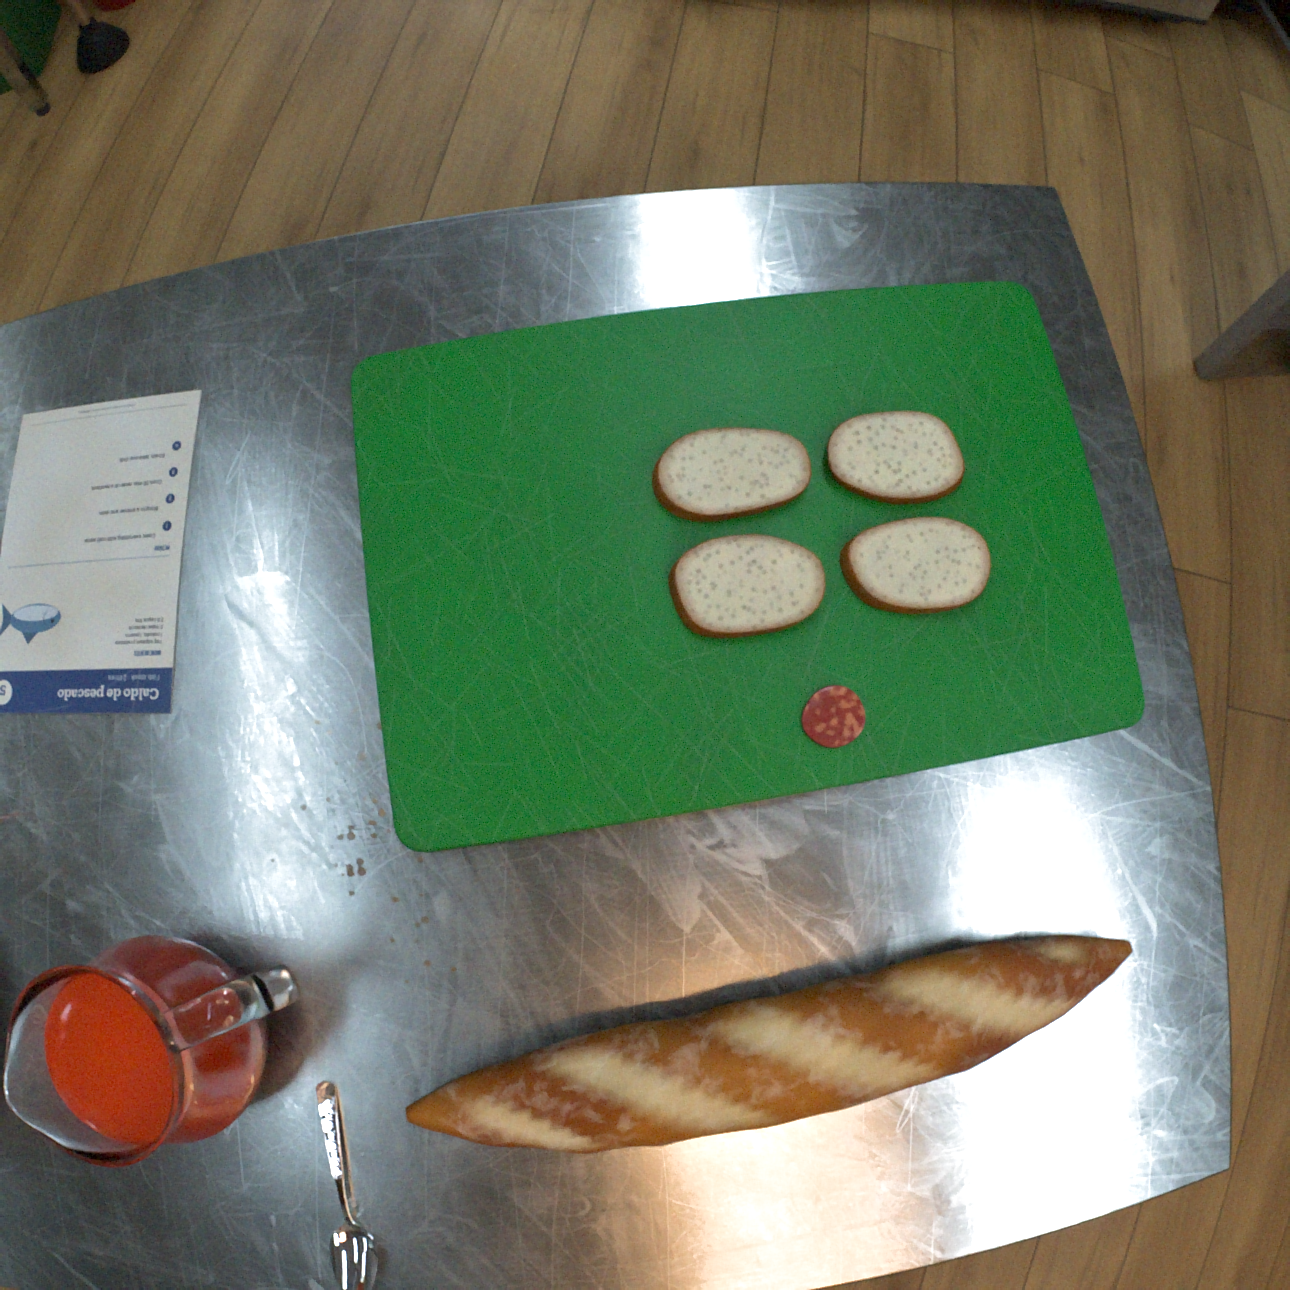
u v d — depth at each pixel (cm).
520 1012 53.5
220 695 56.8
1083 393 59.4
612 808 54.2
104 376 60.8
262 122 165.8
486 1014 53.5
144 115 167.8
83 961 54.1
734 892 54.4
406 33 169.1
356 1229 51.0
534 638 55.8
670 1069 48.1
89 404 60.5
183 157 165.0
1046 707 54.7
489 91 165.4
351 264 61.7
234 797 55.7
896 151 161.9
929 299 59.3
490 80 166.0
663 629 55.8
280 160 163.8
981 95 164.7
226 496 59.0
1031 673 55.0
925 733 54.5
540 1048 51.1
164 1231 51.0
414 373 58.8
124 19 174.4
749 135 162.5
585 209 62.0
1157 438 151.5
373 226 160.3
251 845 55.3
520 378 58.6
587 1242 51.0
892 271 61.0
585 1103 48.0
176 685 57.0
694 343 58.8
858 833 54.9
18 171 167.0
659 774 54.4
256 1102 52.6
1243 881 138.2
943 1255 50.2
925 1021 48.1
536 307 60.7
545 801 54.3
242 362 60.6
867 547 55.2
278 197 162.2
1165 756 55.2
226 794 55.8
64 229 163.2
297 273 61.7
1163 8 155.8
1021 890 54.0
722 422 57.9
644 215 61.9
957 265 61.1
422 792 54.5
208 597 57.9
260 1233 51.1
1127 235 158.9
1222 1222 127.6
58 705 56.7
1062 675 55.0
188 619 57.6
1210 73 168.0
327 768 56.0
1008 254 61.2
